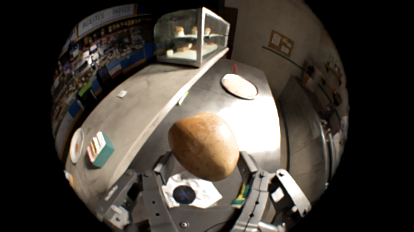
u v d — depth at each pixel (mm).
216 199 237
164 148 381
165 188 260
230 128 95
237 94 656
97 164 113
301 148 724
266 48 1426
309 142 591
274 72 1690
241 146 398
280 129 1450
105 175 119
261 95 681
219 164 67
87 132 187
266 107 586
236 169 325
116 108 293
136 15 1708
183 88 389
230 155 72
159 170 64
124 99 331
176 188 266
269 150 370
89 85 1296
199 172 69
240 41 1621
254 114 536
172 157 94
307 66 905
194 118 91
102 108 287
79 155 92
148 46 3423
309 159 456
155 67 548
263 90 738
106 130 220
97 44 1505
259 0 632
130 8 1206
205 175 68
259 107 582
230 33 1530
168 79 433
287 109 1479
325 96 526
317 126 504
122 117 266
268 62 1621
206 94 644
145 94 353
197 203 225
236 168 328
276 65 1550
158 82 415
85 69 1474
